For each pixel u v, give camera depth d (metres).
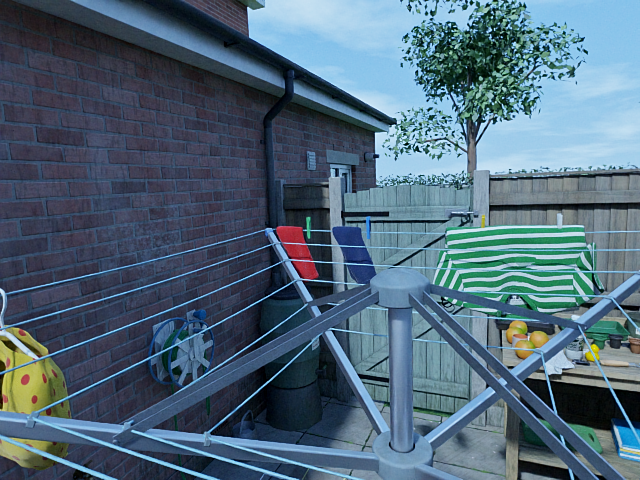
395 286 0.673
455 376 3.051
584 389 2.698
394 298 0.674
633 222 2.498
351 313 0.674
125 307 2.088
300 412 3.060
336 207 3.202
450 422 0.795
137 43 2.099
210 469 2.665
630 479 2.091
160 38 2.020
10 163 1.577
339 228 1.411
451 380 3.067
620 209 2.517
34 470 1.672
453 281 1.249
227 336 2.891
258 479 2.555
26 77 1.625
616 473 0.400
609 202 2.499
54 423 0.536
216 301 2.773
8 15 1.559
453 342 0.574
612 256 2.566
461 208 2.845
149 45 2.137
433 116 13.023
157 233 2.281
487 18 11.308
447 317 0.624
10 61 1.569
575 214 2.620
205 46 2.319
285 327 2.947
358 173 5.570
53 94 1.726
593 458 0.422
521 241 1.183
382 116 5.531
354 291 0.859
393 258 3.091
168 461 2.376
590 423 2.569
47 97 1.702
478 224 2.807
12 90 1.578
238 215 2.994
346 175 5.429
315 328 0.653
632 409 2.636
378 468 0.735
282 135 3.593
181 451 0.600
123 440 0.564
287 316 2.946
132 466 2.135
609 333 2.346
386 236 3.111
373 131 6.189
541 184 2.670
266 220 3.361
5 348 0.655
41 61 1.676
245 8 8.093
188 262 2.512
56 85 1.740
